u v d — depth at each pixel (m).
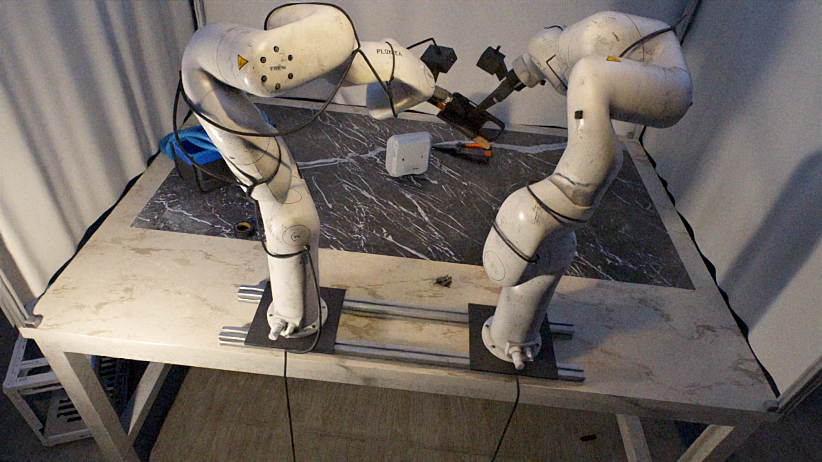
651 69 0.724
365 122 1.846
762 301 1.200
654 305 1.273
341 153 1.679
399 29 1.752
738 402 1.079
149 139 1.554
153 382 1.611
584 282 1.315
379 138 1.770
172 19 1.617
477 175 1.646
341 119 1.849
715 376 1.125
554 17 1.687
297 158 1.637
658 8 1.644
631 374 1.111
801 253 1.099
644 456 1.555
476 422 1.844
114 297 1.157
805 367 1.045
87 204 1.301
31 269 1.109
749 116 1.311
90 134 1.264
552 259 0.889
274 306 1.067
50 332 1.078
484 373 1.075
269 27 0.791
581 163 0.755
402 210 1.478
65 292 1.157
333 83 0.893
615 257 1.397
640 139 2.129
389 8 1.705
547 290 0.953
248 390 1.867
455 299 1.235
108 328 1.093
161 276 1.216
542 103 1.879
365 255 1.326
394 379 1.110
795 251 1.111
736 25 1.401
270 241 0.915
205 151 1.389
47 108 1.122
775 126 1.199
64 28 1.137
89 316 1.113
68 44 1.155
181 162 1.423
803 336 1.060
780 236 1.145
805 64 1.128
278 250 0.928
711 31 1.532
